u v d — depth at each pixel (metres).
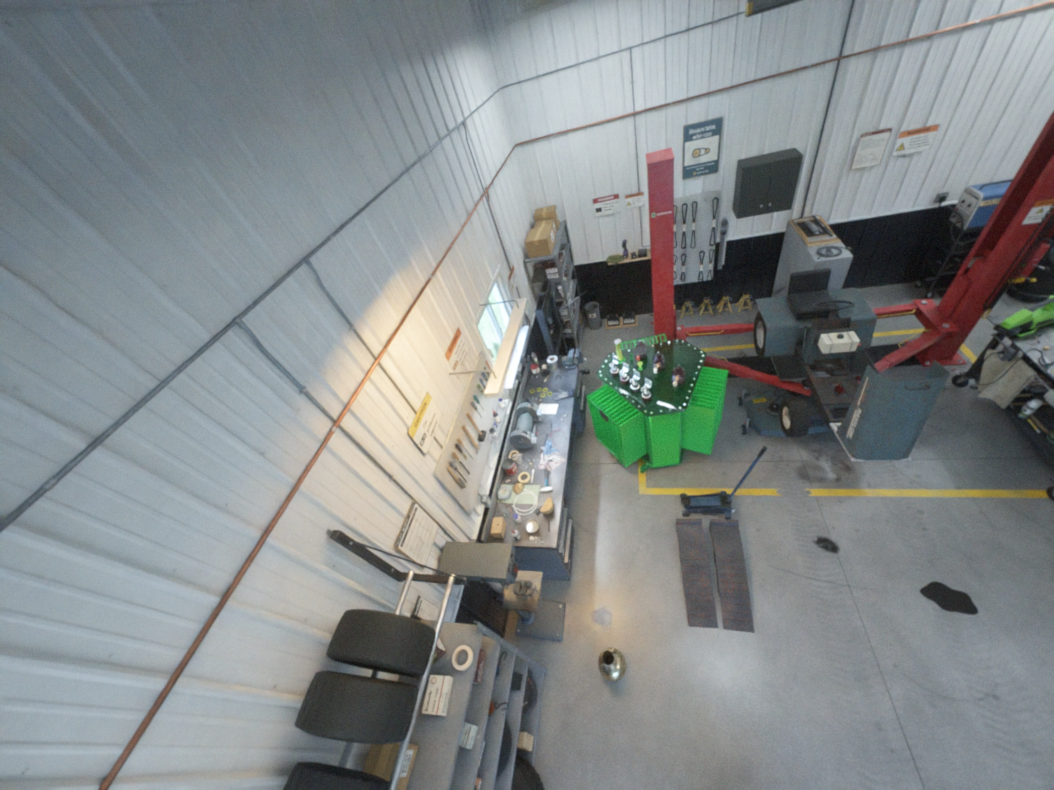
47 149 0.987
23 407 0.912
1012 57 3.676
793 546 3.483
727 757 2.683
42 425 0.944
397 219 2.399
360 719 1.361
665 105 4.292
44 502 0.945
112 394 1.079
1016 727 2.459
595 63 4.140
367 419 2.042
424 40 2.851
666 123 4.442
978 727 2.497
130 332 1.122
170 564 1.183
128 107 1.149
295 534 1.595
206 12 1.365
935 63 3.779
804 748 2.622
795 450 4.106
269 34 1.619
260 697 1.402
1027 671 2.611
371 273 2.113
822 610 3.113
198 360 1.288
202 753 1.233
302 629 1.581
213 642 1.283
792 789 2.512
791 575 3.332
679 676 3.051
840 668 2.851
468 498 3.005
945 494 3.467
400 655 1.521
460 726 1.898
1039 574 2.937
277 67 1.639
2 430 0.892
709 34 3.844
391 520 2.173
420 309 2.587
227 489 1.351
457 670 2.070
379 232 2.227
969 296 3.825
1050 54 3.627
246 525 1.391
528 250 4.784
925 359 4.458
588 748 2.893
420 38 2.798
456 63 3.318
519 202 4.896
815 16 3.660
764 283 5.723
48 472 0.956
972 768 2.391
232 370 1.394
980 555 3.104
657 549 3.758
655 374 3.901
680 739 2.803
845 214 4.883
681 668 3.082
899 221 4.855
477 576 2.422
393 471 2.215
